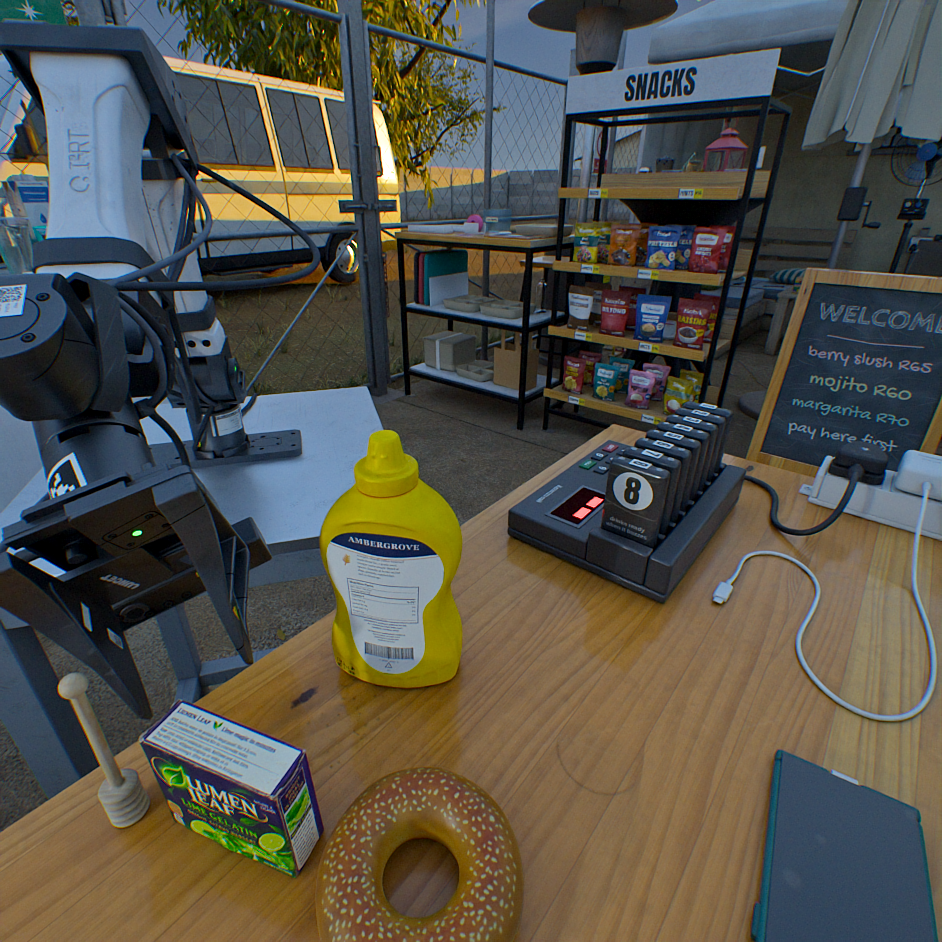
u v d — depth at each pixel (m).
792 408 2.016
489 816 0.277
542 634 0.438
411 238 2.717
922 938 0.252
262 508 0.582
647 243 2.265
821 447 1.976
